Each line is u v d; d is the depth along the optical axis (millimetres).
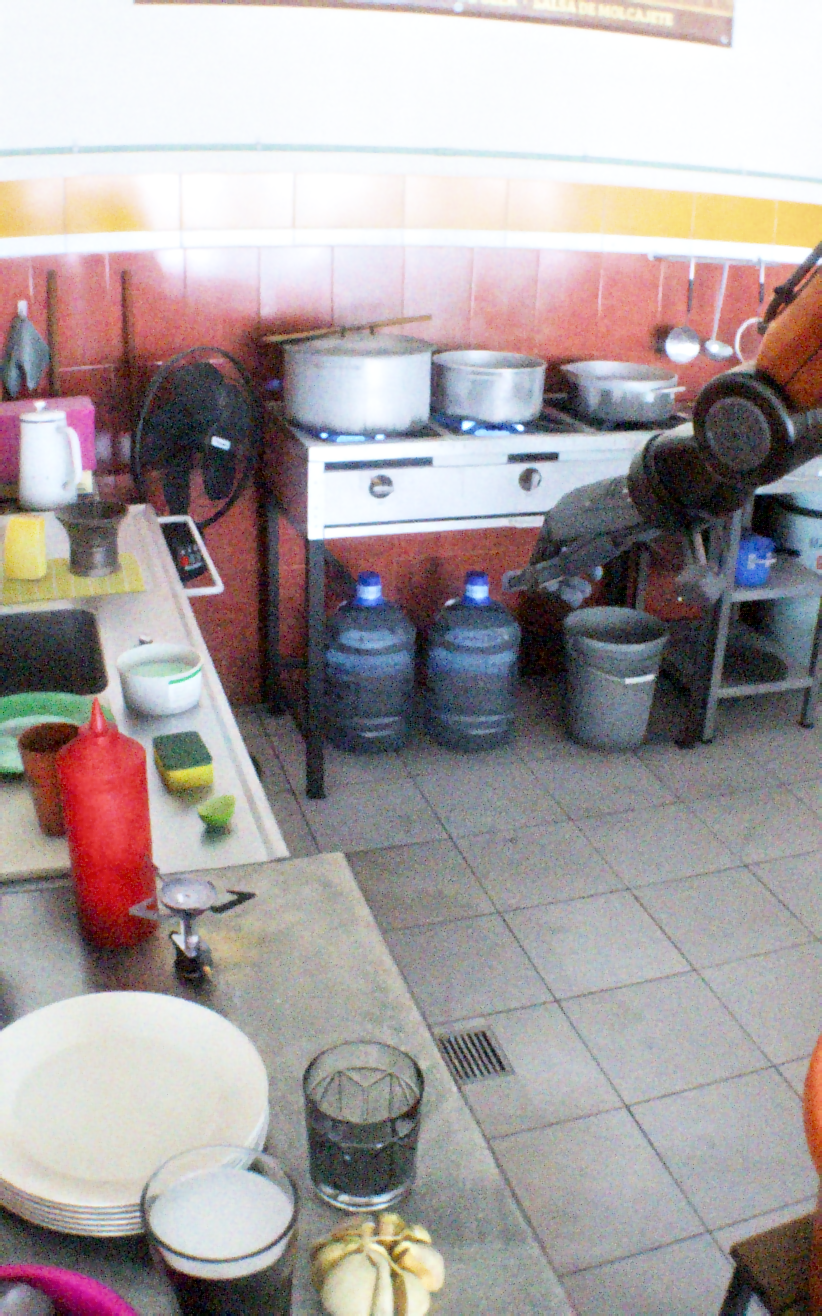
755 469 645
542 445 2899
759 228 3503
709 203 3421
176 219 2983
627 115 3246
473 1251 762
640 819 3044
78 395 3082
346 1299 686
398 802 3092
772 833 2988
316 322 3209
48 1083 845
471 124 3126
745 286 3566
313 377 2778
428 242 3216
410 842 2915
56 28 2697
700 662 3312
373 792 3135
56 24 2693
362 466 2929
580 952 2521
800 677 3492
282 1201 657
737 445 643
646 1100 2100
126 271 2973
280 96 2944
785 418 618
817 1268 1153
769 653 3635
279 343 2872
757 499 3880
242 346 3172
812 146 3456
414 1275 714
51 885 1151
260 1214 646
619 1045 2242
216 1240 626
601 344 3495
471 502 2901
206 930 1098
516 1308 716
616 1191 1889
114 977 1025
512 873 2801
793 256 3576
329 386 2769
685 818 3053
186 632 1763
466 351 3187
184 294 3070
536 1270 744
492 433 3076
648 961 2493
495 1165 838
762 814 3077
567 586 834
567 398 3211
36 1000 987
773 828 3011
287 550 3441
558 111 3183
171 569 2006
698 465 679
